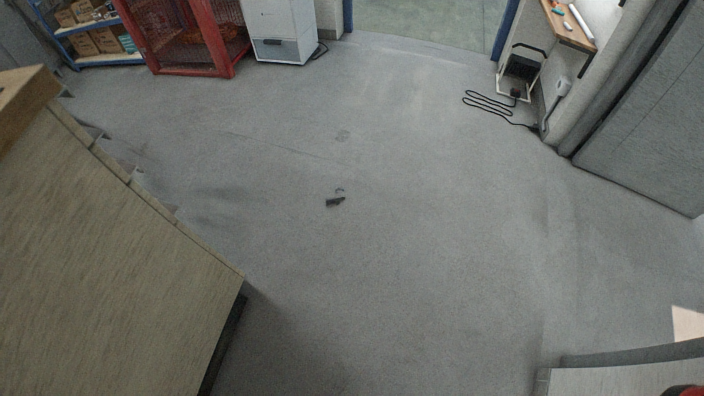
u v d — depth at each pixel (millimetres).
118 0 1116
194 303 653
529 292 948
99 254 360
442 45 1714
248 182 1191
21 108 183
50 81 208
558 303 921
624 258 990
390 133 1311
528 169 1214
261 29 1398
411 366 848
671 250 992
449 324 909
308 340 892
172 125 1394
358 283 984
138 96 1568
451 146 1274
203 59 1559
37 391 238
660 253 989
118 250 399
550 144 1288
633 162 1024
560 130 1192
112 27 1533
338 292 969
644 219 1080
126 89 1631
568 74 1076
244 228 1088
